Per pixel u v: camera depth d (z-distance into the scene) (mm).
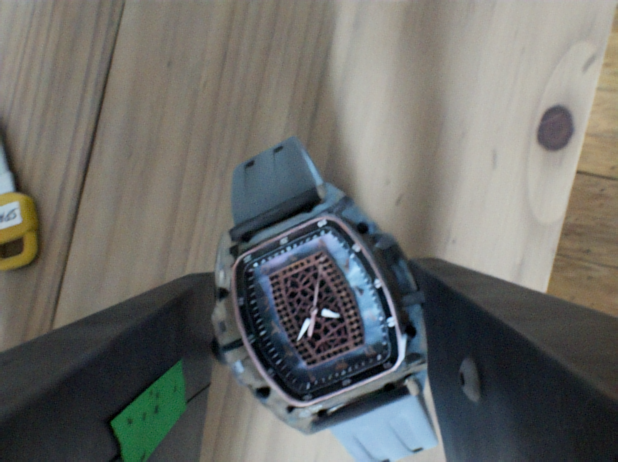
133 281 163
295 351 96
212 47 159
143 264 163
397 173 144
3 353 55
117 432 56
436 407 91
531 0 137
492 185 137
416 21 144
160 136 163
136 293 163
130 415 60
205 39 160
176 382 78
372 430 102
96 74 170
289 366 97
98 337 58
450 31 142
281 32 154
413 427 102
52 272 171
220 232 156
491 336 56
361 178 146
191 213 159
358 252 91
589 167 853
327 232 95
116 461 56
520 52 137
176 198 161
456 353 73
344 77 149
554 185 134
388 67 145
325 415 93
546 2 136
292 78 152
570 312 55
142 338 66
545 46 135
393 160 144
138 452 61
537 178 135
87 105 170
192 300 91
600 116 852
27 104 176
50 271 171
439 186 141
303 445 148
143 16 166
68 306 169
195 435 87
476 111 139
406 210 143
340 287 94
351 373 92
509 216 136
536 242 134
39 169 174
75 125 171
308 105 151
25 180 175
